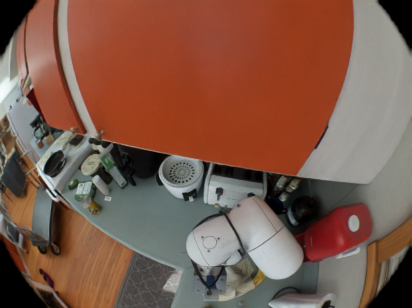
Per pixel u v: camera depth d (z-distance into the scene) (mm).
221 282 297
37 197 910
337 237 167
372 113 126
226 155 268
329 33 83
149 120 253
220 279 301
